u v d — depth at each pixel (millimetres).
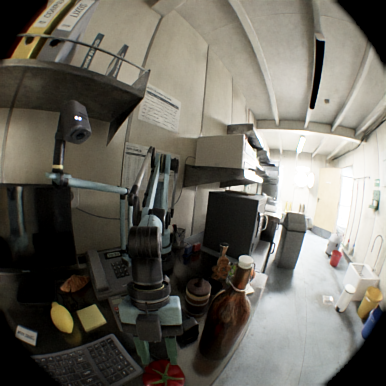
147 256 181
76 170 420
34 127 236
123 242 465
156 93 667
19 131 180
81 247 447
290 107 1690
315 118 1627
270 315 883
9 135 141
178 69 760
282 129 2163
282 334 617
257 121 2539
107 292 328
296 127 2015
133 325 132
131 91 287
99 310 266
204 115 1056
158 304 149
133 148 622
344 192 2624
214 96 1149
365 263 643
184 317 305
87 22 160
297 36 502
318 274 1289
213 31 794
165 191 528
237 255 768
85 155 444
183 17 655
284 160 4083
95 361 97
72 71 154
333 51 365
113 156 550
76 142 203
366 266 555
